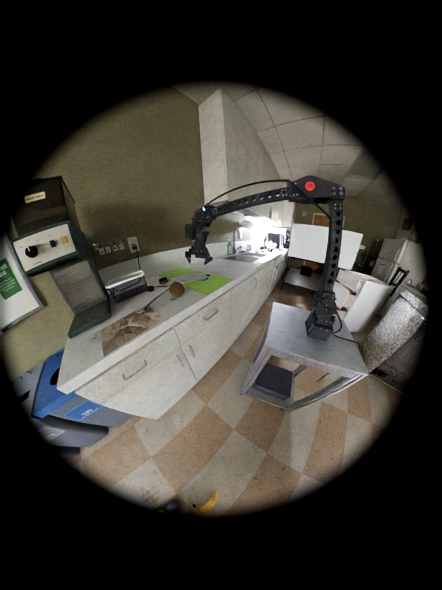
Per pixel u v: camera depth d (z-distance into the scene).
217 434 0.538
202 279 0.708
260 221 2.117
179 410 0.693
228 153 0.593
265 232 2.557
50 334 0.356
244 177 0.854
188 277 0.760
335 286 1.169
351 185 0.987
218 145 0.556
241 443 0.468
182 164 0.633
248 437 0.498
